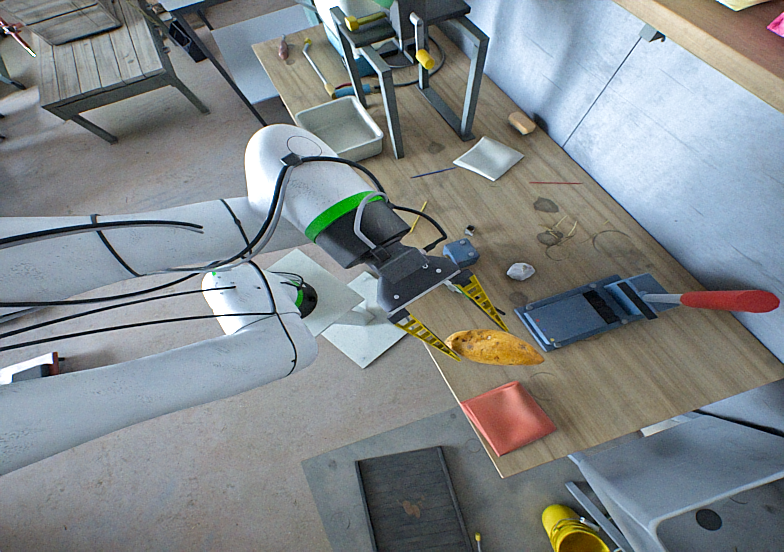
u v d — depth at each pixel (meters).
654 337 0.602
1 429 0.217
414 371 1.458
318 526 1.275
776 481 0.690
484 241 0.710
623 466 0.684
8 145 2.313
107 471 1.429
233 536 1.291
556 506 1.209
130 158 2.142
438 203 0.758
